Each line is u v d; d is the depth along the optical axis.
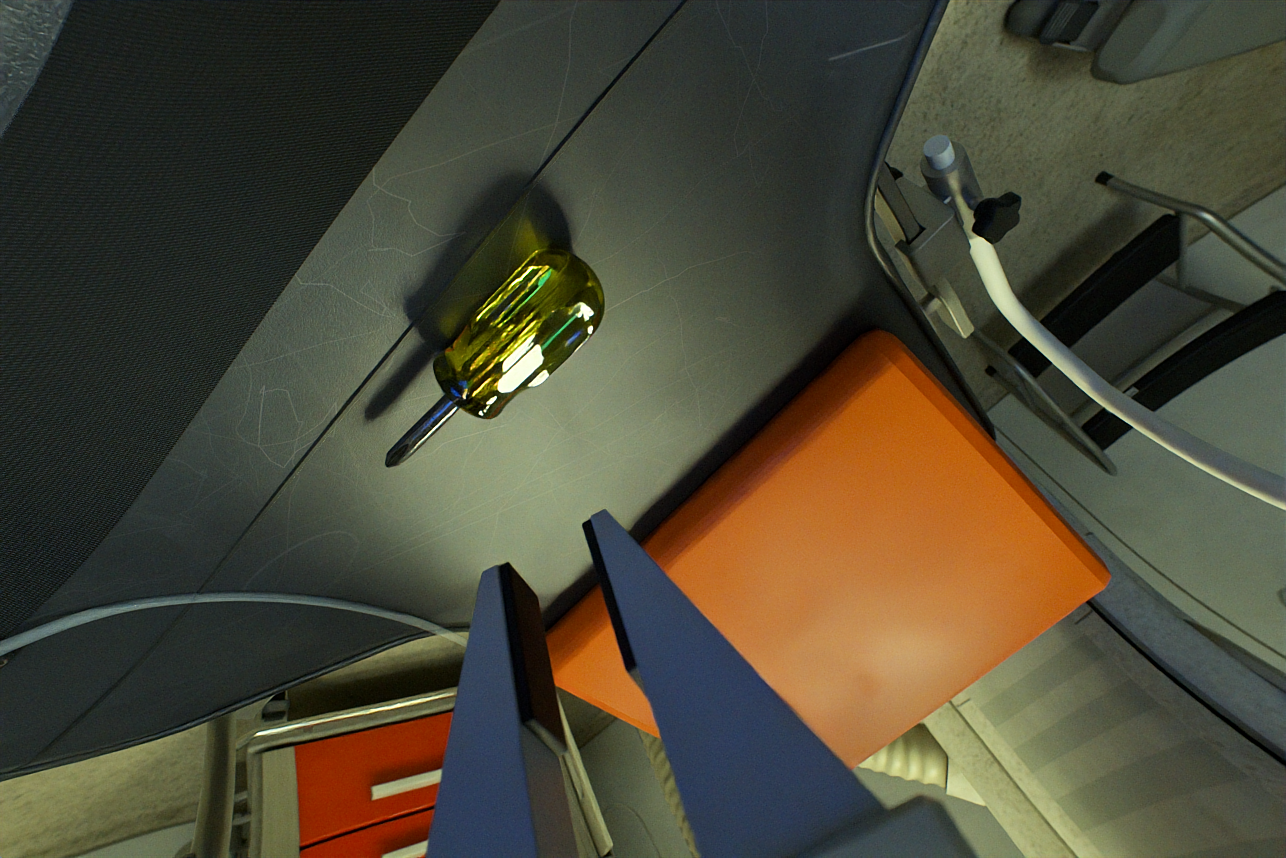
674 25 0.164
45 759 0.257
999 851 1.830
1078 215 1.802
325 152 0.150
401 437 0.203
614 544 0.110
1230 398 1.863
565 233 0.191
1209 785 0.698
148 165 0.138
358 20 0.136
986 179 1.553
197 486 0.198
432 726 1.728
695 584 0.310
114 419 0.171
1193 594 1.768
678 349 0.241
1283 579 1.708
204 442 0.189
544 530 0.282
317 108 0.143
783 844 0.068
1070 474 2.026
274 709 1.589
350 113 0.147
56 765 0.264
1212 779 0.698
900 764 0.937
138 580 0.212
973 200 0.391
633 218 0.197
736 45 0.174
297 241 0.161
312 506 0.221
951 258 0.403
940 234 0.384
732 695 0.083
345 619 0.268
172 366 0.168
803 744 0.075
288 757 1.544
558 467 0.258
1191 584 1.775
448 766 0.091
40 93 0.128
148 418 0.175
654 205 0.197
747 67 0.179
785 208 0.218
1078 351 2.127
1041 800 0.765
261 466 0.202
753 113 0.190
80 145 0.133
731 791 0.074
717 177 0.199
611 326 0.221
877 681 0.356
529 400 0.229
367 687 1.932
